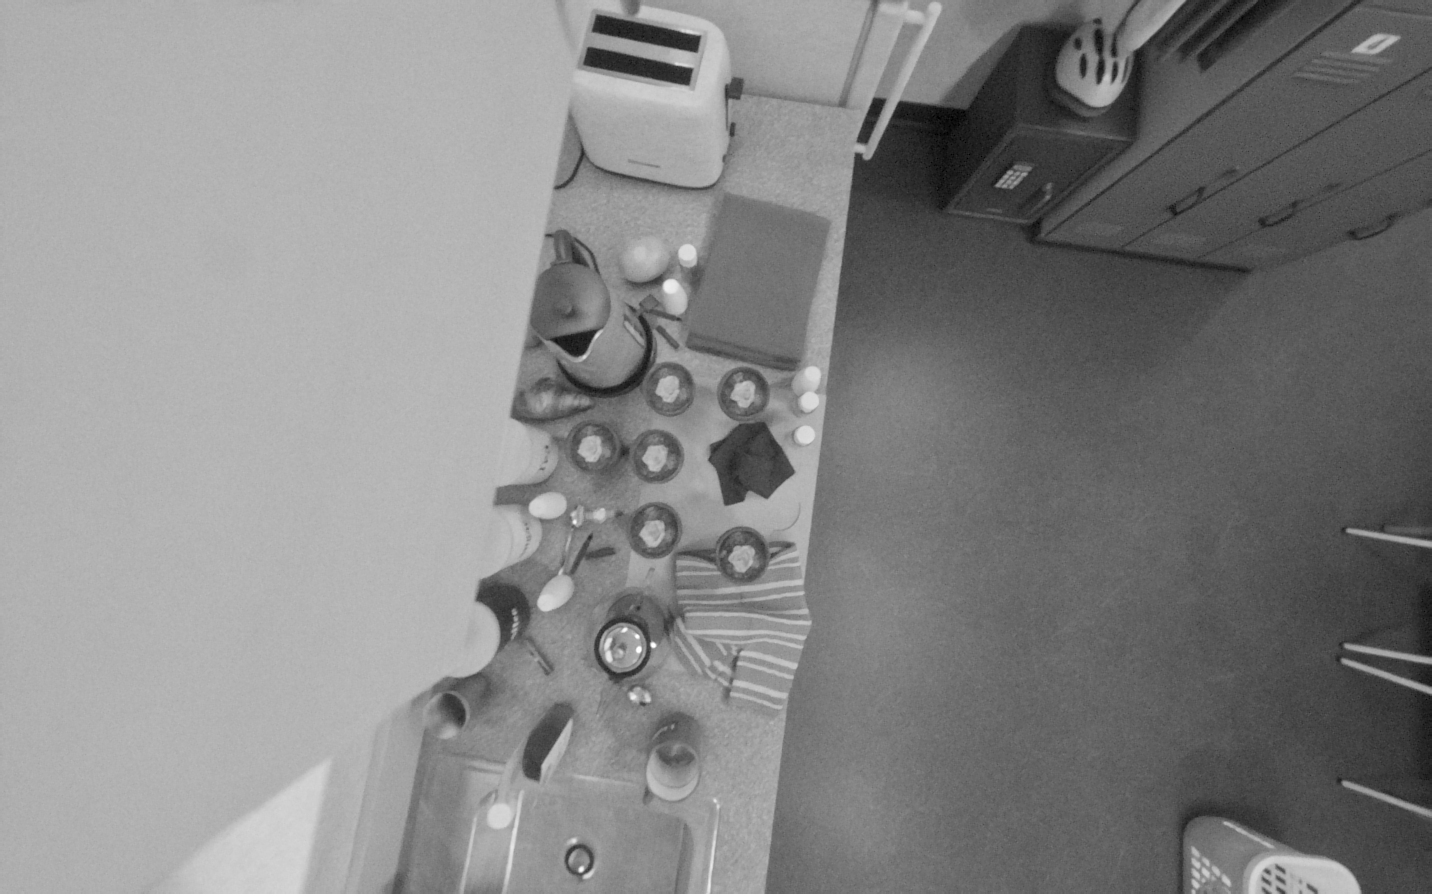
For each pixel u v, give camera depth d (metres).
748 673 0.757
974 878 1.572
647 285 0.835
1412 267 1.793
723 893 0.734
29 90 0.077
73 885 0.098
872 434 1.724
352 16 0.133
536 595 0.780
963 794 1.598
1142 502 1.700
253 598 0.128
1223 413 1.734
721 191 0.853
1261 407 1.737
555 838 0.899
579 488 0.798
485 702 0.762
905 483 1.706
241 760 0.132
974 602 1.663
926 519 1.693
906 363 1.751
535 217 0.261
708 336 0.802
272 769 0.142
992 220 1.803
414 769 0.747
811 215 0.818
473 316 0.214
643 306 0.788
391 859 0.719
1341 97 1.059
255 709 0.134
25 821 0.089
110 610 0.098
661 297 0.792
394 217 0.159
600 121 0.723
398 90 0.153
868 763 1.608
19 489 0.083
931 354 1.755
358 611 0.169
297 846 0.546
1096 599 1.665
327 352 0.141
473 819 0.743
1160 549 1.683
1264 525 1.693
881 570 1.674
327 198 0.133
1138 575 1.674
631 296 0.833
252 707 0.133
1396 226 1.810
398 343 0.170
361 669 0.174
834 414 1.731
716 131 0.728
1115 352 1.757
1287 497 1.703
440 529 0.212
